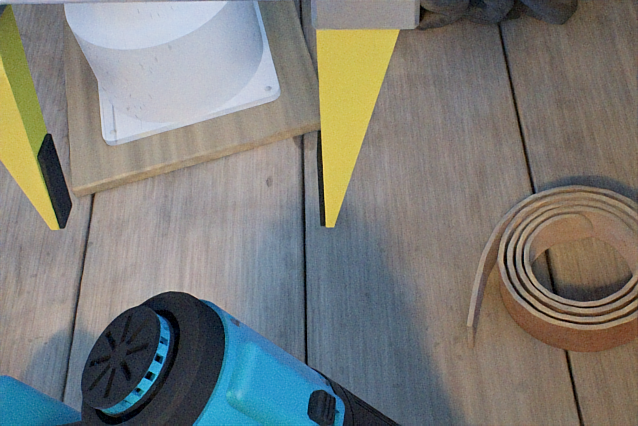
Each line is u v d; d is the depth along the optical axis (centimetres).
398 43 68.7
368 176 61.7
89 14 62.6
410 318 54.8
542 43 66.4
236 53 64.0
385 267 57.2
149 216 62.8
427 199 59.8
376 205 60.2
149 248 61.1
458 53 67.1
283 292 57.4
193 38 60.4
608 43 65.3
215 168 64.4
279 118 64.6
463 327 53.9
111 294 59.4
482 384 51.6
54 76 72.8
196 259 60.0
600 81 63.4
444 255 57.1
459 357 52.8
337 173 30.0
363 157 62.8
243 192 62.7
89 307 59.1
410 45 68.4
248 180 63.2
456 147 62.0
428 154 62.0
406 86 66.0
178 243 61.0
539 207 55.2
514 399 50.8
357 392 52.6
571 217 54.2
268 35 69.9
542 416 50.0
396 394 52.1
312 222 60.2
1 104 28.1
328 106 28.1
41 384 56.3
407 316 54.9
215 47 62.1
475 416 50.6
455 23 69.0
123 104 65.3
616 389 50.2
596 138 60.5
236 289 58.1
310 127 64.2
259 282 58.1
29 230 63.7
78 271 61.0
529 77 64.6
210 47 61.8
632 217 53.6
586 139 60.6
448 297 55.3
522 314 51.9
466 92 64.7
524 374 51.6
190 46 60.7
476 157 61.2
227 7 61.4
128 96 64.1
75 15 62.9
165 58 60.7
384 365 53.3
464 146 61.9
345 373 53.4
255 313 56.8
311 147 64.1
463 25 68.7
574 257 55.5
